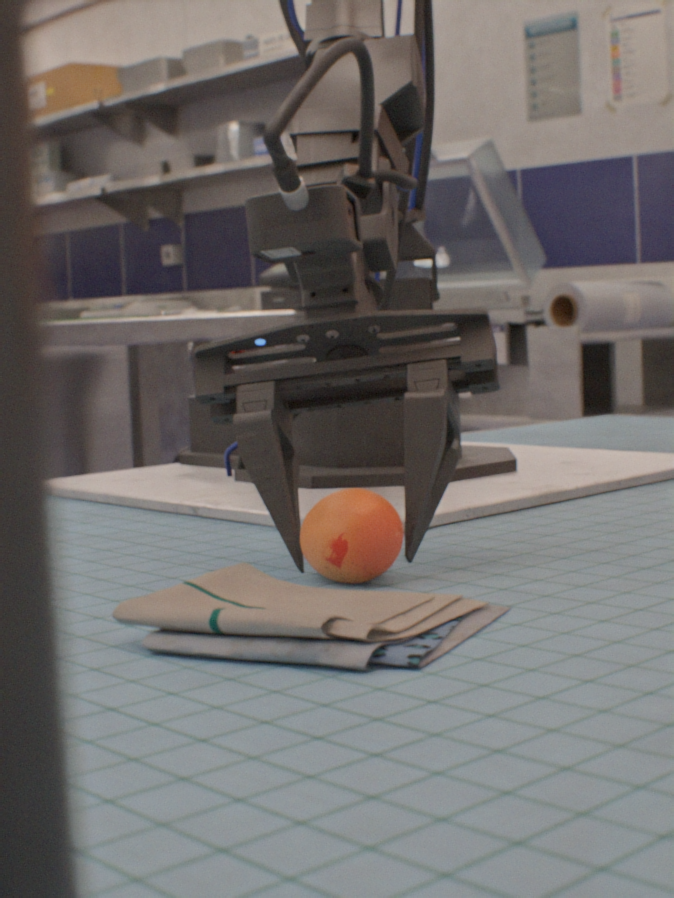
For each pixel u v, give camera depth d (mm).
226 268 5502
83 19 6109
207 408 1118
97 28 6032
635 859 310
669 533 751
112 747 413
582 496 904
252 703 457
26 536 101
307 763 392
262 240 616
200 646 515
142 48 5793
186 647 518
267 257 639
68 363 2607
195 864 320
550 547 726
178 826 346
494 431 1413
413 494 652
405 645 512
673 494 901
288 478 693
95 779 384
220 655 512
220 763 395
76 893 107
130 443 2711
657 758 380
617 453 1077
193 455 1115
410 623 533
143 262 5919
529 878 303
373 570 636
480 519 834
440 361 670
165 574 697
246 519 854
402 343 695
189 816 353
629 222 4071
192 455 1116
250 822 347
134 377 2581
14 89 100
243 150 5358
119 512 930
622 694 446
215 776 384
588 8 4096
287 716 440
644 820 334
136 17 5807
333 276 674
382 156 756
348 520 630
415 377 669
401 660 491
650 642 513
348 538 629
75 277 6330
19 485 101
